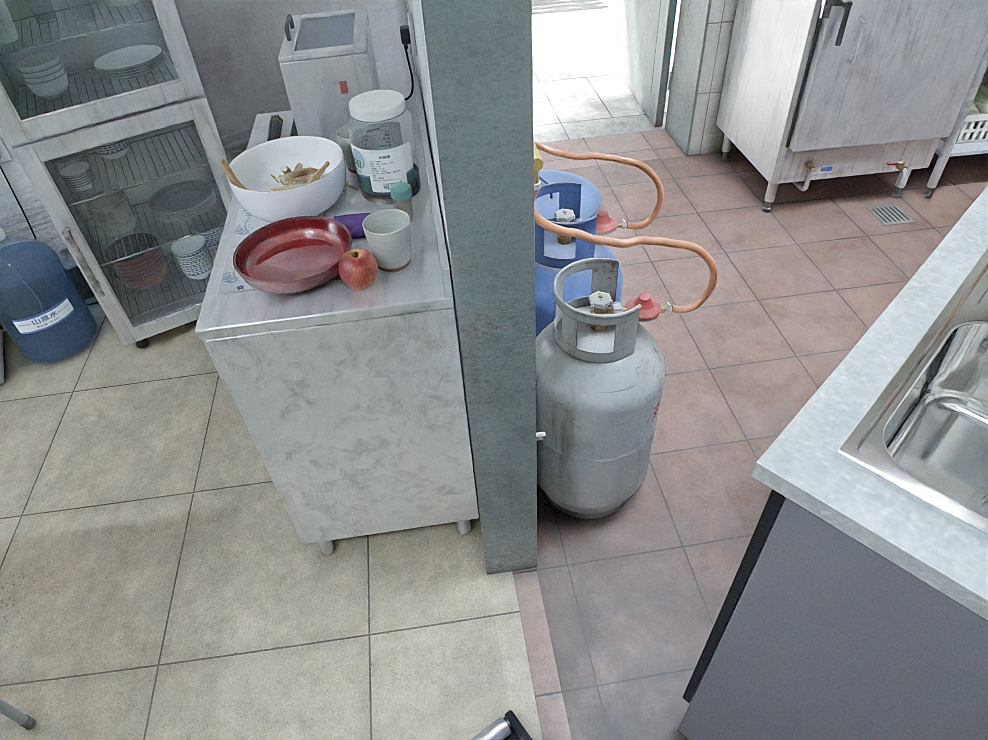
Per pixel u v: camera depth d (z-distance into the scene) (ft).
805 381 6.777
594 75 12.860
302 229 4.286
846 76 7.524
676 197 9.459
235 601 5.356
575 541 5.599
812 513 2.485
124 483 6.277
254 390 4.103
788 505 2.555
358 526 5.269
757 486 5.896
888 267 8.070
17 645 5.149
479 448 4.276
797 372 6.874
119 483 6.280
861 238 8.534
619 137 10.892
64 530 5.921
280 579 5.482
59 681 4.931
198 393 7.104
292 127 5.413
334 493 4.931
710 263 4.413
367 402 4.317
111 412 6.965
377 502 5.083
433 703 4.718
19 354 7.733
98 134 6.001
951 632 2.288
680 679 4.742
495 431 4.182
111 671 4.976
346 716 4.680
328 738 4.578
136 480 6.297
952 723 2.521
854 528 2.368
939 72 7.634
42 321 7.164
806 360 6.992
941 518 2.333
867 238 8.528
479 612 5.196
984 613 2.141
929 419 3.289
